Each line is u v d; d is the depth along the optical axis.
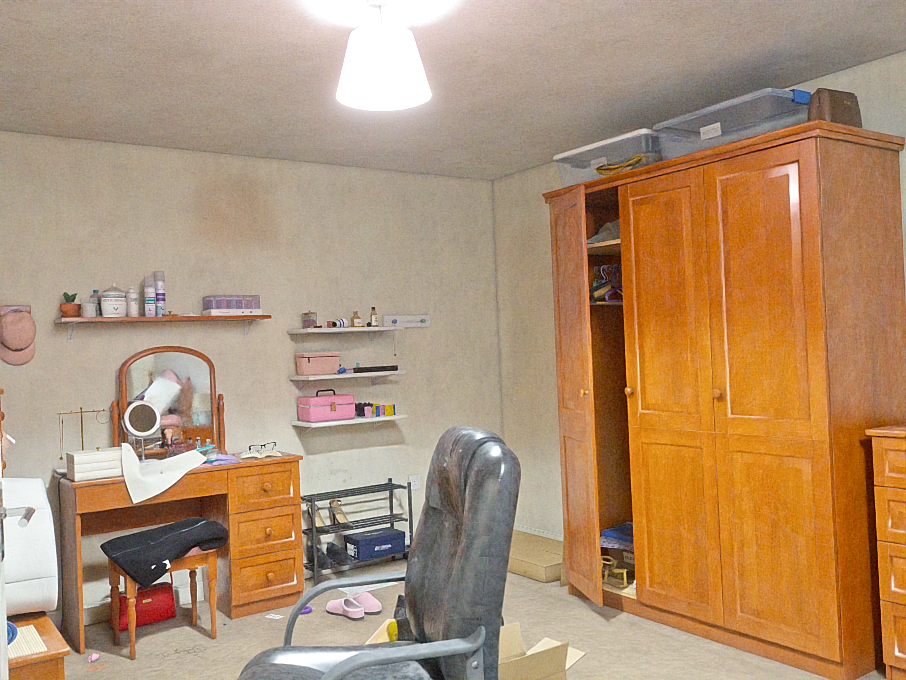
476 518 1.740
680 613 3.598
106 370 4.161
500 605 1.727
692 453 3.522
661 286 3.630
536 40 3.042
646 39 3.082
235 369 4.539
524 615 3.913
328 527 4.581
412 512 5.154
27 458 3.949
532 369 5.300
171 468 3.914
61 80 3.264
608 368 4.401
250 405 4.581
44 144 4.034
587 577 3.891
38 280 4.000
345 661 1.633
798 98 3.277
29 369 3.966
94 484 3.675
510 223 5.440
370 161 4.870
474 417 5.447
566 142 4.611
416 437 5.187
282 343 4.699
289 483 4.216
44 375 4.002
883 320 3.242
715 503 3.428
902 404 3.303
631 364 3.787
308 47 3.016
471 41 3.024
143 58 3.061
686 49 3.208
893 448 2.958
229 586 4.046
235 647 3.652
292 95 3.567
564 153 4.138
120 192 4.226
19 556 2.613
